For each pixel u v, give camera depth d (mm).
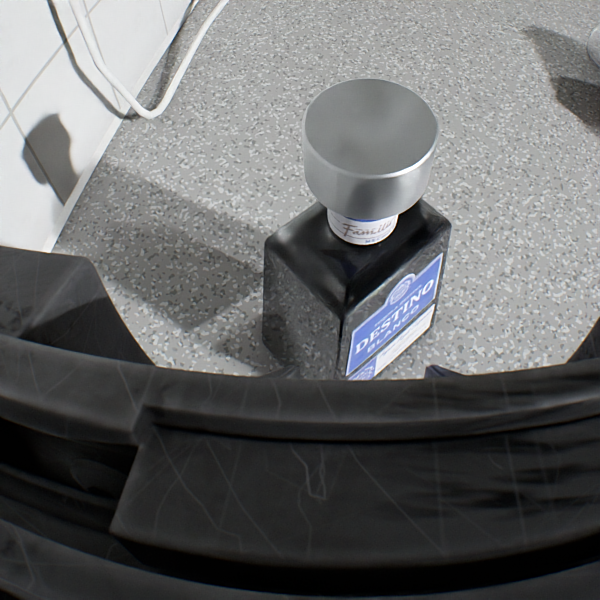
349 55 455
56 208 333
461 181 357
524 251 314
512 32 476
